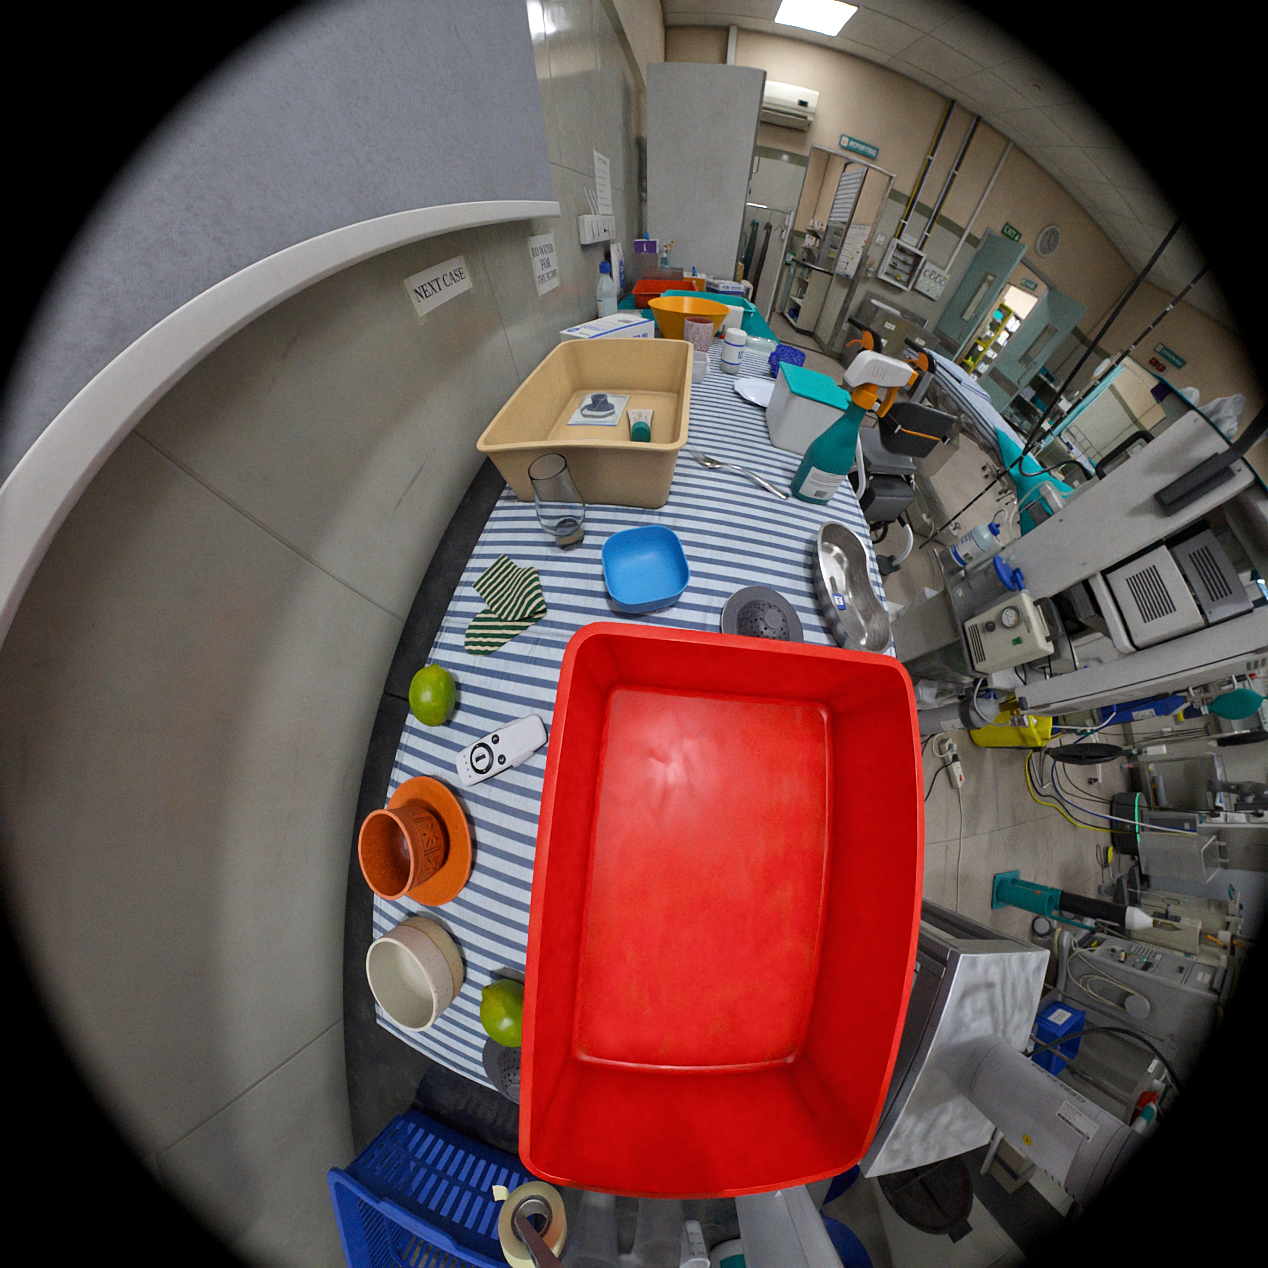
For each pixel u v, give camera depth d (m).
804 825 0.238
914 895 0.124
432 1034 0.161
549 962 0.141
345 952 0.184
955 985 0.124
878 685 0.203
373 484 0.241
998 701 0.837
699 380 0.510
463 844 0.230
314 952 0.149
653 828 0.246
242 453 0.095
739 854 0.233
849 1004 0.133
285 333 0.088
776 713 0.277
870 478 0.938
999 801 0.837
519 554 0.357
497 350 0.379
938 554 0.666
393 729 0.284
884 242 1.137
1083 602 0.248
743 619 0.301
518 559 0.354
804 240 2.292
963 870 0.762
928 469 1.400
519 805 0.257
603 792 0.258
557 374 0.419
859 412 0.238
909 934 0.115
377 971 0.151
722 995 0.185
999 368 1.425
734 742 0.269
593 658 0.221
